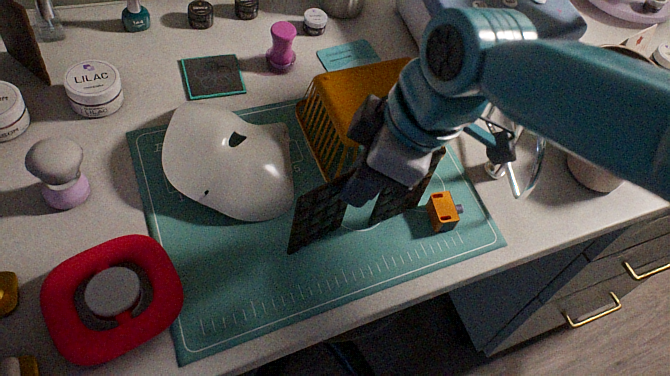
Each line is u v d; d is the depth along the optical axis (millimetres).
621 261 1035
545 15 852
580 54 362
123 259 597
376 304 647
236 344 592
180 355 576
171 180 648
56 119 702
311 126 771
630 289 1377
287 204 685
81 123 706
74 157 595
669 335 1562
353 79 726
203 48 814
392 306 651
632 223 817
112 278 574
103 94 688
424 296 673
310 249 667
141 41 798
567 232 758
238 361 584
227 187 654
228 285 624
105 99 695
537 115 378
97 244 625
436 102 457
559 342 1483
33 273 596
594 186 793
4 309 566
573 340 1495
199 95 759
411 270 678
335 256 668
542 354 1455
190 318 598
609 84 336
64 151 593
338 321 627
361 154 596
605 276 1093
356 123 523
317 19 859
